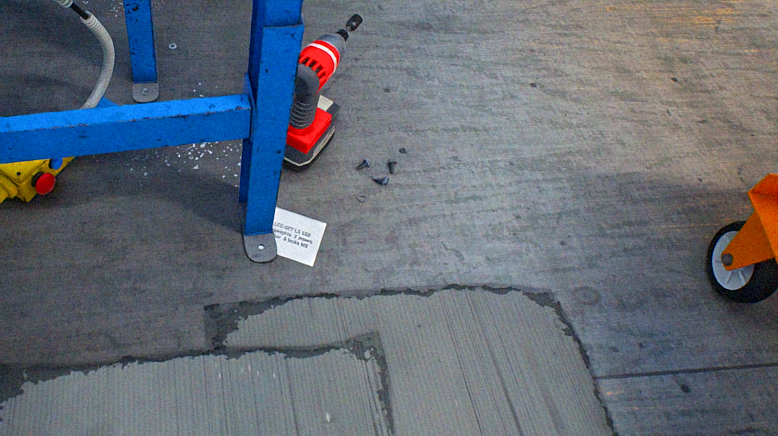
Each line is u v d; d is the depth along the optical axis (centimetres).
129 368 90.2
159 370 90.1
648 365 93.7
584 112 123.7
